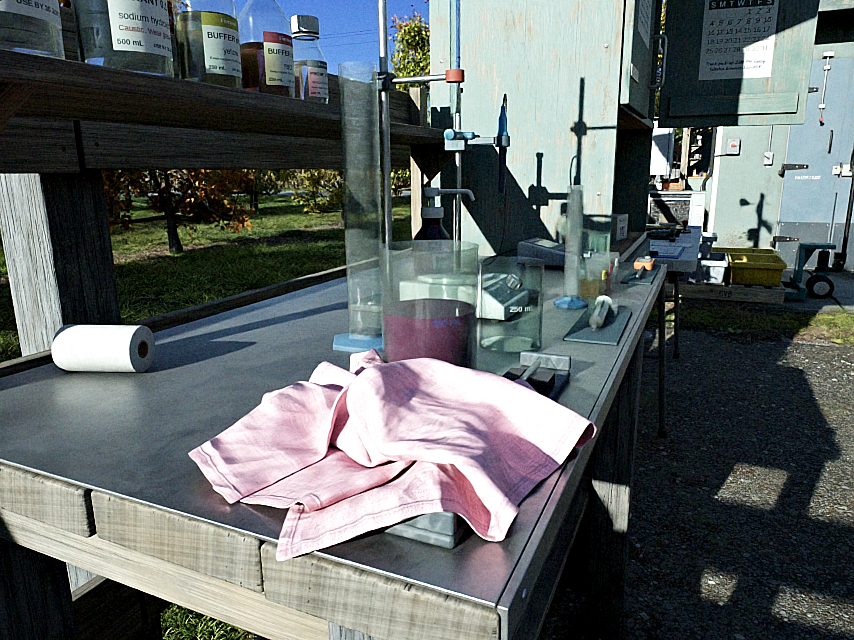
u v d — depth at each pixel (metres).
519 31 1.319
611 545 1.335
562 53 1.292
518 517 0.343
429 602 0.285
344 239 9.550
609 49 1.252
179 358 0.649
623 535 1.318
